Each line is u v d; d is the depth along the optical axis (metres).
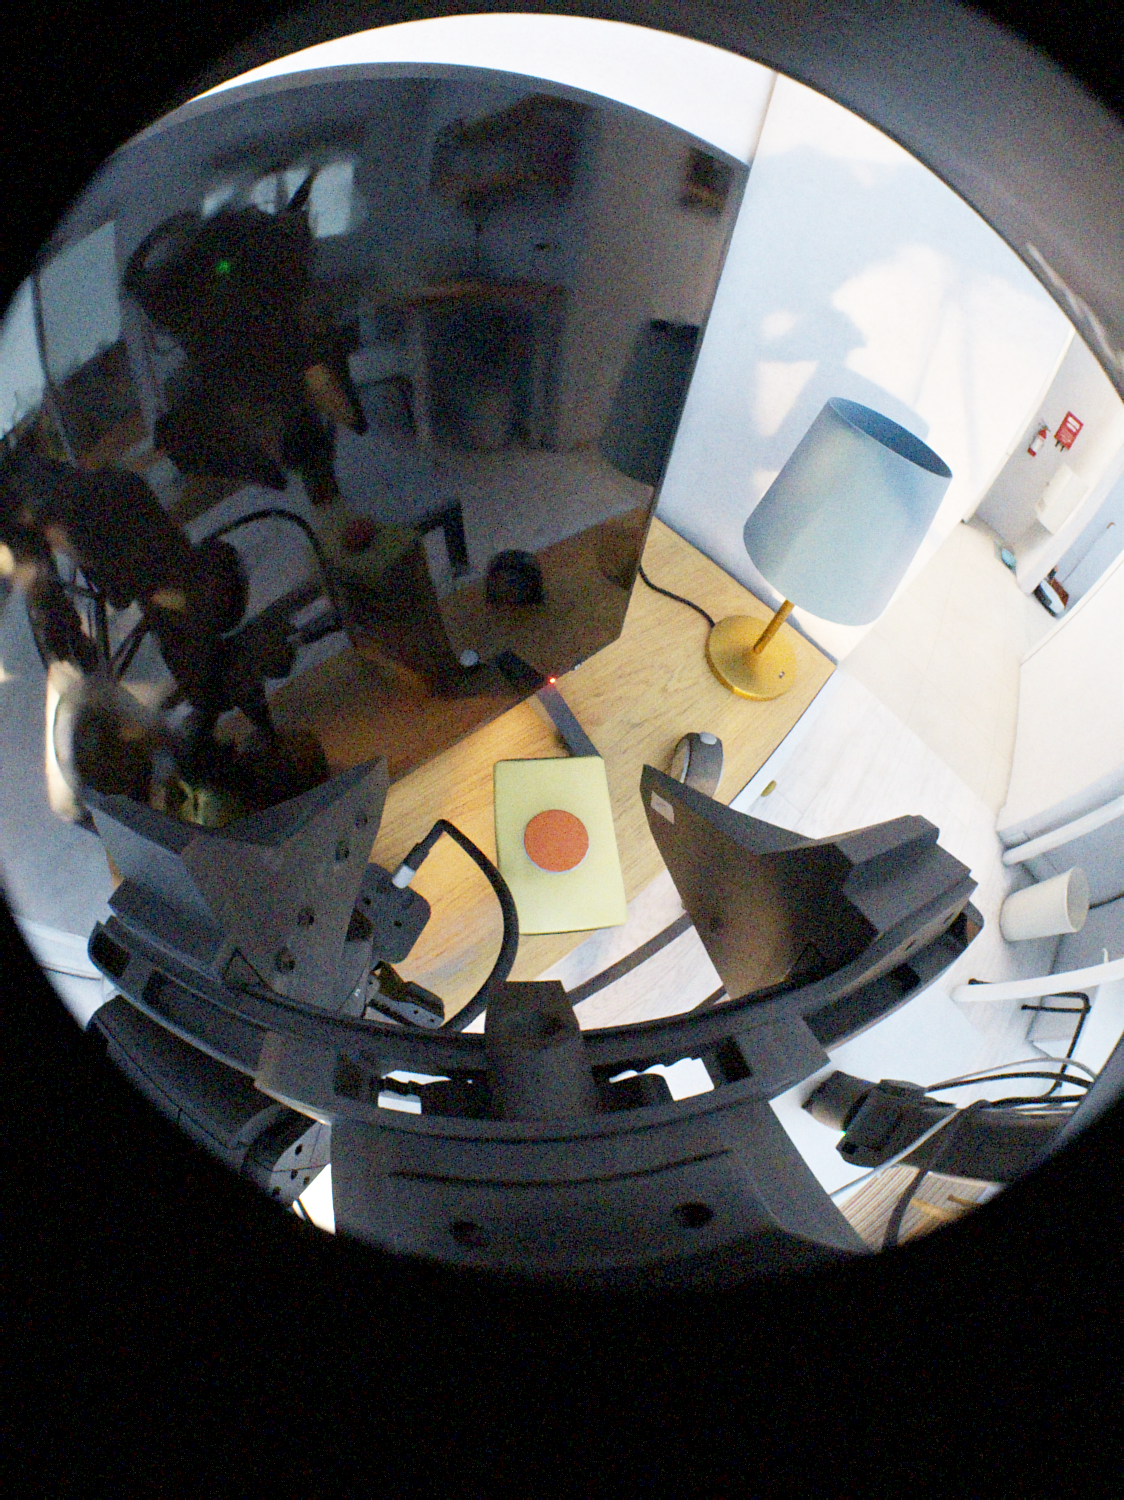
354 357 0.096
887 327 0.296
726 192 0.130
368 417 0.115
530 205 0.093
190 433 0.064
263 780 0.165
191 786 0.117
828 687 0.508
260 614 0.122
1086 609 1.044
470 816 0.328
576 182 0.094
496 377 0.143
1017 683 1.355
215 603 0.101
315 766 0.199
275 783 0.175
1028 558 2.048
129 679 0.072
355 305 0.083
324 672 0.169
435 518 0.170
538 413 0.172
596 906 0.155
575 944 0.269
